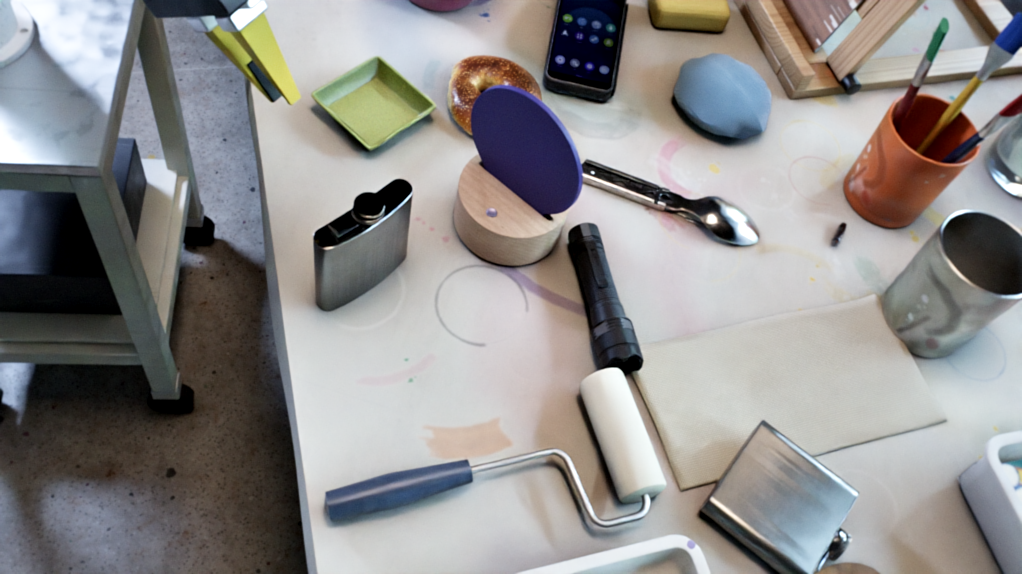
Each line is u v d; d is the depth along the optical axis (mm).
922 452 766
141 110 1806
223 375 1535
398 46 928
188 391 1454
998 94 1026
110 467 1427
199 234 1630
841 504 700
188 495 1421
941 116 853
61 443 1436
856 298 843
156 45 1253
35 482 1398
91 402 1478
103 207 1021
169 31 1928
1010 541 701
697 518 706
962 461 767
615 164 887
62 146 971
